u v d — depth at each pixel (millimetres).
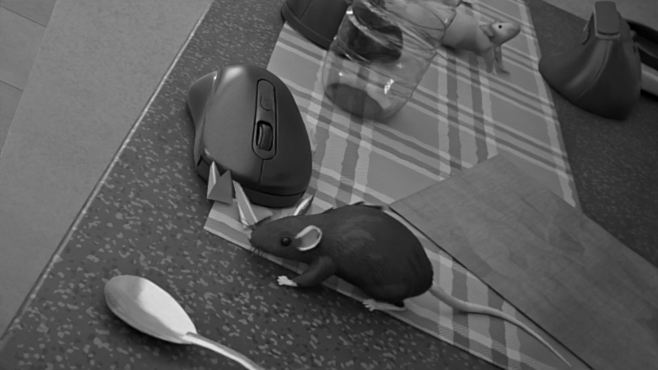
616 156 786
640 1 1215
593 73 841
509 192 655
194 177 532
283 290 478
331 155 609
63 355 390
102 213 475
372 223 476
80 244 450
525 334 523
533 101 817
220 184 511
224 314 447
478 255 570
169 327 421
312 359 443
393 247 476
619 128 843
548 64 889
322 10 738
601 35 850
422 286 484
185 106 594
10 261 1519
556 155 740
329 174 588
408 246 480
